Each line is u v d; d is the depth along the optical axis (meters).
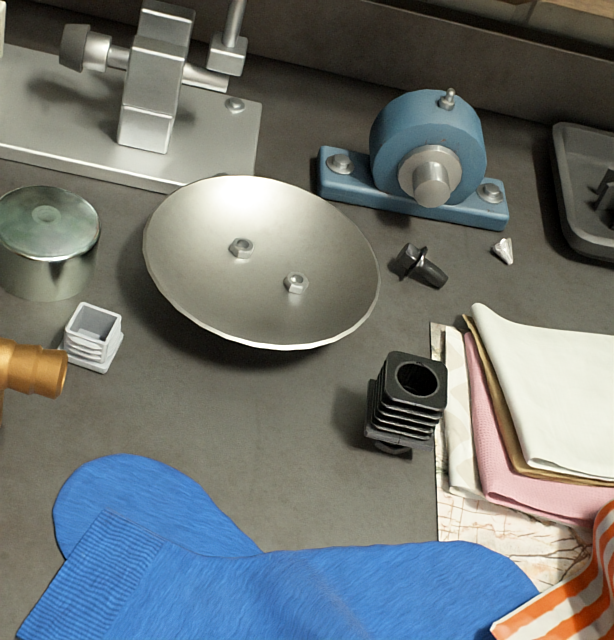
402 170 0.769
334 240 0.729
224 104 0.820
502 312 0.761
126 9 0.868
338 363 0.693
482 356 0.701
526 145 0.902
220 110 0.814
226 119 0.809
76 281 0.668
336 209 0.735
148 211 0.742
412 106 0.764
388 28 0.870
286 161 0.813
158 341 0.669
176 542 0.577
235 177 0.733
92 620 0.537
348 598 0.580
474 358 0.706
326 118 0.860
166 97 0.731
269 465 0.628
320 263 0.725
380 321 0.726
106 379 0.640
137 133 0.752
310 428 0.653
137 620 0.541
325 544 0.602
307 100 0.869
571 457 0.650
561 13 0.901
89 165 0.741
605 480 0.661
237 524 0.597
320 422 0.658
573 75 0.893
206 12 0.867
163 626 0.542
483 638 0.582
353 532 0.612
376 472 0.643
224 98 0.825
